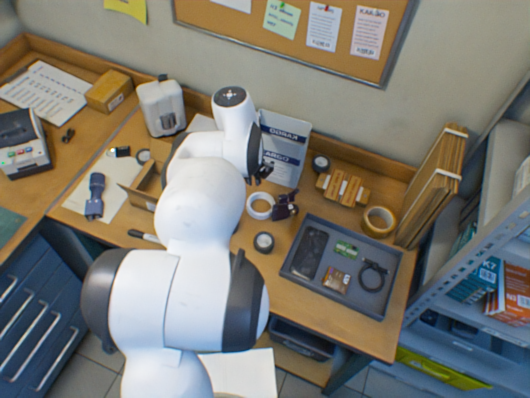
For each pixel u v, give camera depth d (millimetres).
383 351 1034
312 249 1174
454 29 931
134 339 451
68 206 1207
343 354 1843
